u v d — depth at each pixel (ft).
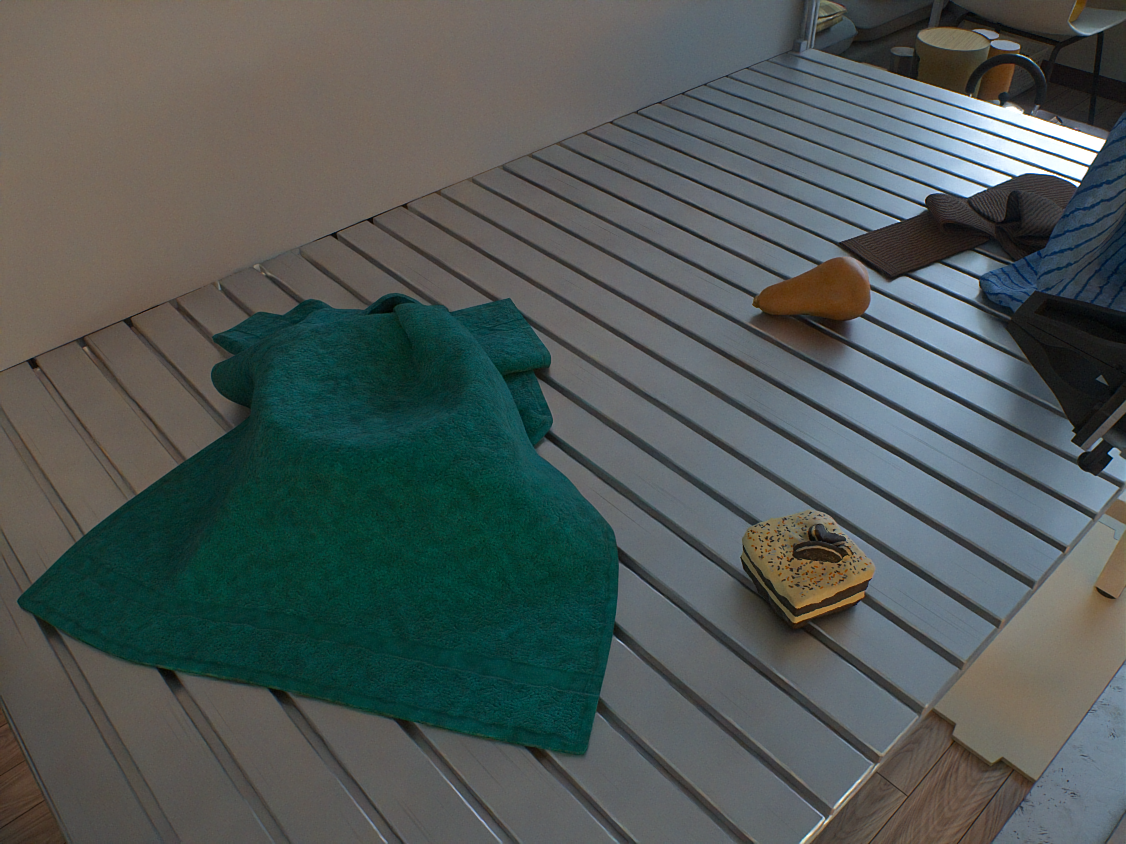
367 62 3.551
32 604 2.376
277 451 2.365
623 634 2.308
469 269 3.590
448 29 3.723
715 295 3.414
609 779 2.000
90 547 2.523
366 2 3.424
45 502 2.678
